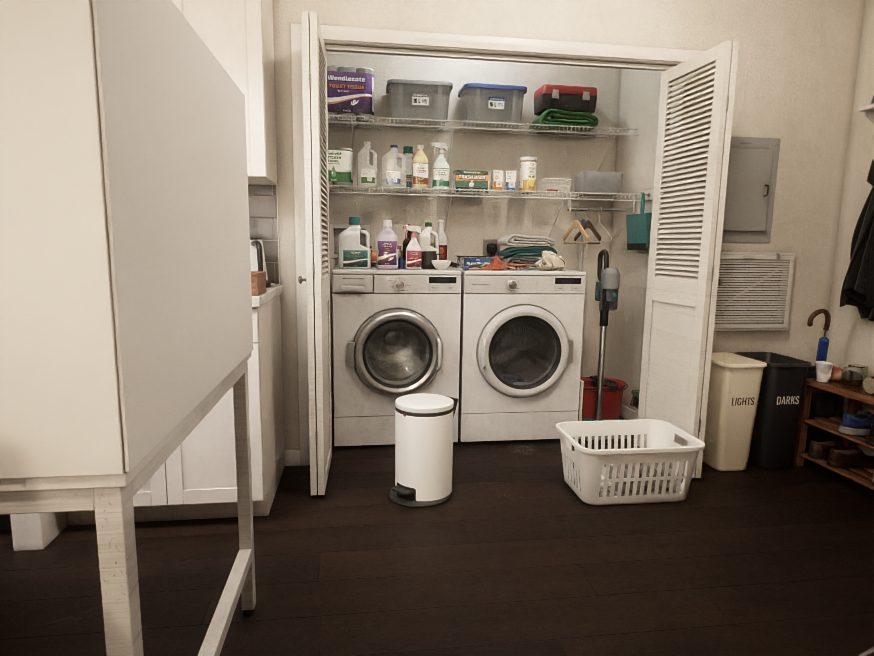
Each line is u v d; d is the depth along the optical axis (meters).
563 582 1.883
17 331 0.695
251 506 1.657
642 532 2.223
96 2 0.659
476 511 2.379
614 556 2.046
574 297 3.123
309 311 2.351
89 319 0.704
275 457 2.525
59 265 0.690
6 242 0.678
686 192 2.703
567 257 3.901
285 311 2.735
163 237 0.879
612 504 2.450
